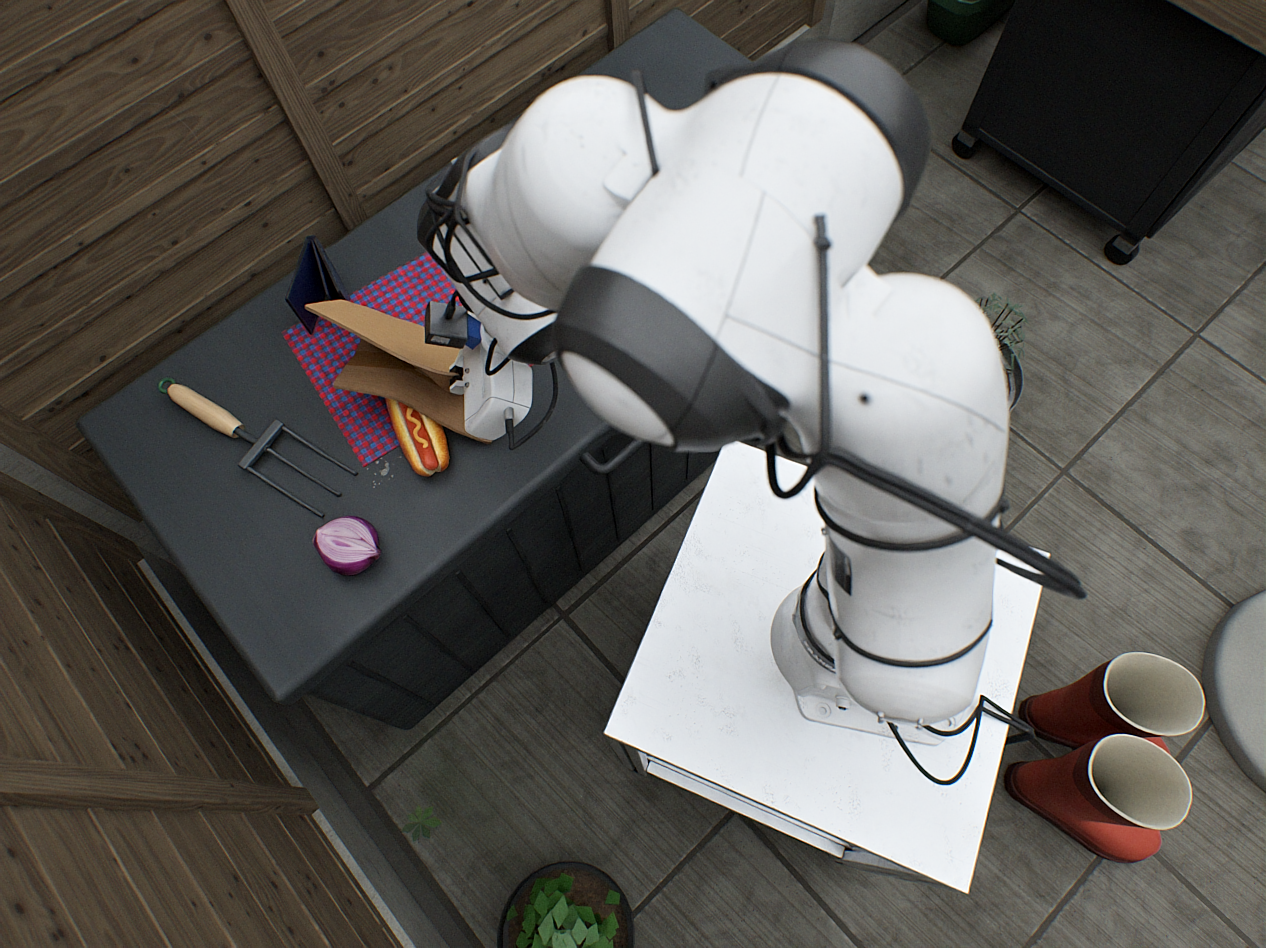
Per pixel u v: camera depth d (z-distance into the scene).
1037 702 1.401
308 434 1.112
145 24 0.969
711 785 1.305
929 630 0.543
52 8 0.895
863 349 0.382
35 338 1.145
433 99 1.341
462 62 1.323
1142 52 1.490
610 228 0.428
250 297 1.359
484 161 0.560
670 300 0.353
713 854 1.402
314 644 1.001
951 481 0.416
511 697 1.517
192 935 0.799
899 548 0.464
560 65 1.479
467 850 1.420
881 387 0.378
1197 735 1.448
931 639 0.546
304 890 1.083
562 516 1.263
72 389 1.238
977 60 2.084
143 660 1.182
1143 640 1.513
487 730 1.496
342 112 1.238
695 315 0.355
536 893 1.185
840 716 0.903
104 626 1.162
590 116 0.414
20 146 0.966
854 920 1.356
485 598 1.277
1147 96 1.534
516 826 1.431
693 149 0.384
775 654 0.934
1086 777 1.124
